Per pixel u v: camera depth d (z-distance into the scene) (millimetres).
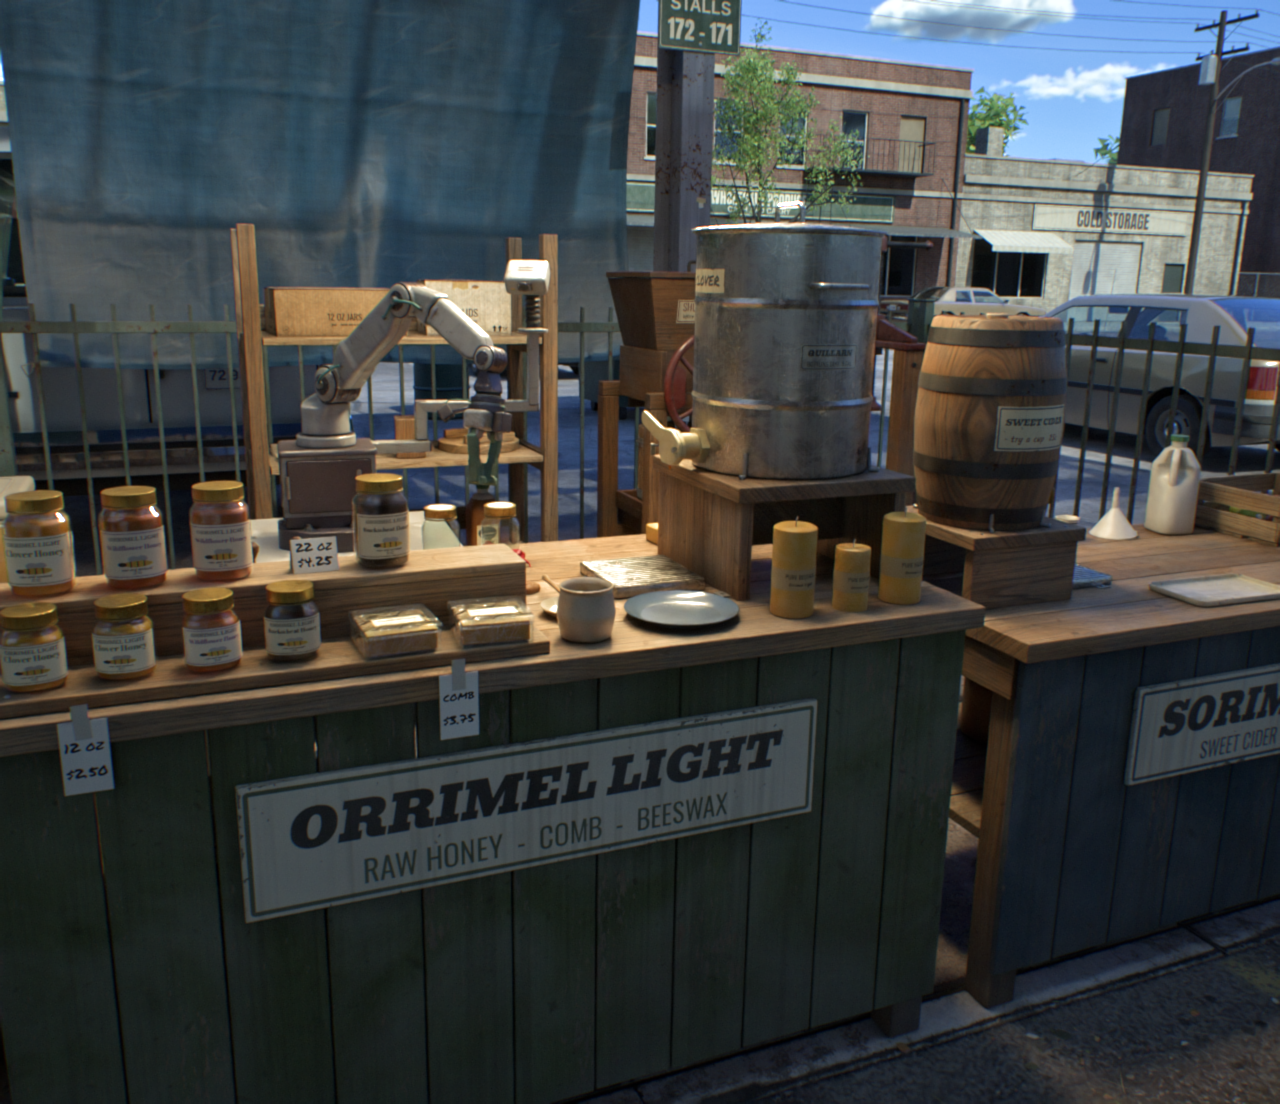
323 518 2330
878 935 1979
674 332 3537
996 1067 2000
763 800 1788
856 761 1863
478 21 4254
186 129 4036
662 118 4612
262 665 1470
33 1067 1431
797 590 1769
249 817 1458
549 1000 1725
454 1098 1696
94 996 1442
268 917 1500
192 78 3973
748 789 1772
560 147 4612
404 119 4352
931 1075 1977
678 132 4571
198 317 4209
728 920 1830
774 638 1713
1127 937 2410
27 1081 1432
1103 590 2279
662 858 1750
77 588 1494
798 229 1790
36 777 1355
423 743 1546
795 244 1799
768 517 2056
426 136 4404
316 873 1513
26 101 3822
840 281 1829
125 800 1403
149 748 1400
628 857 1724
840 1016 1980
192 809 1439
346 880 1533
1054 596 2190
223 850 1467
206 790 1440
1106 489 4100
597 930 1734
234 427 4045
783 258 1806
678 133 4572
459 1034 1674
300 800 1481
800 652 1768
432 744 1552
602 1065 1794
